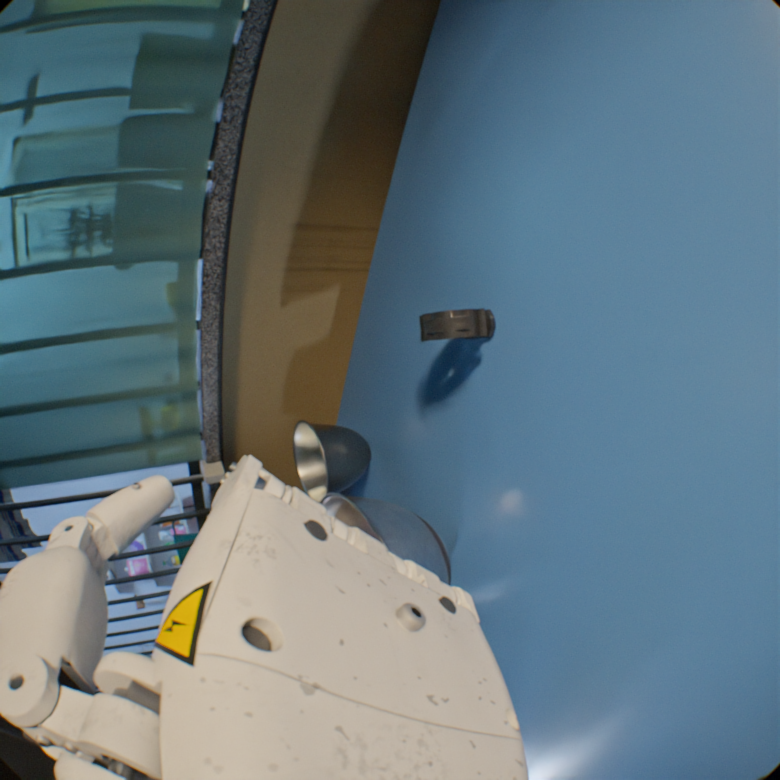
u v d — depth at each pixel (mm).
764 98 131
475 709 58
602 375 296
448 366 451
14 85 203
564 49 251
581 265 297
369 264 727
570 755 315
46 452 497
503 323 377
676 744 205
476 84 345
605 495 301
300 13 389
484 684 67
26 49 187
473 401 424
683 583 236
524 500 378
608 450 297
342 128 543
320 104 501
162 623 50
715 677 194
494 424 403
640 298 259
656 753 220
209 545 63
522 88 302
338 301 741
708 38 144
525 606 383
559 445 338
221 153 415
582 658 317
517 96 309
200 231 469
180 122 366
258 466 94
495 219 365
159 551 788
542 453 355
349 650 55
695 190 203
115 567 2408
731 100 154
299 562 67
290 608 55
